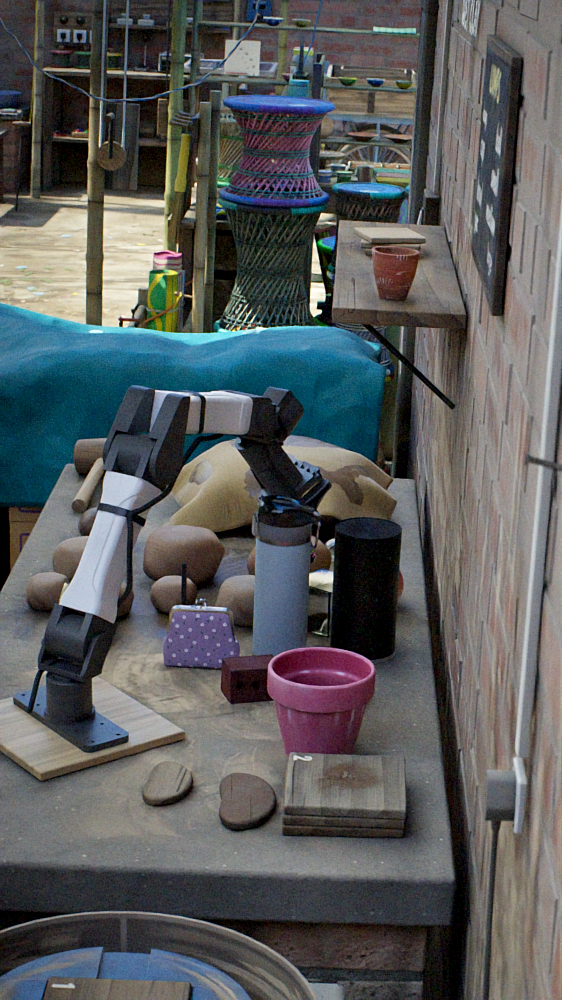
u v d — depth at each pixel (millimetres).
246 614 2794
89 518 3088
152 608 2856
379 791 2246
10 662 2610
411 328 4482
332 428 4140
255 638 2658
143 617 2819
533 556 1572
